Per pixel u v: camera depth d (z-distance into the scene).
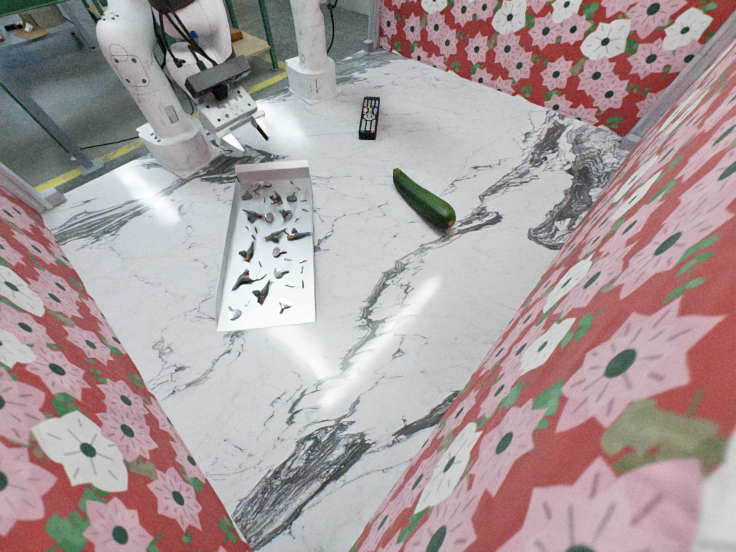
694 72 0.586
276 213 0.620
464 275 0.530
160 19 0.466
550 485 0.113
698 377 0.089
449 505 0.181
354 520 0.348
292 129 0.789
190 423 0.407
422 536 0.183
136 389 0.396
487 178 0.670
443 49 0.914
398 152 0.727
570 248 0.466
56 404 0.256
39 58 2.973
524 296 0.505
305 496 0.361
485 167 0.691
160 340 0.473
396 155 0.721
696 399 0.085
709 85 0.413
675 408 0.089
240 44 2.601
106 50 0.500
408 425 0.401
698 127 0.302
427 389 0.426
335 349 0.460
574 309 0.237
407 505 0.257
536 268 0.535
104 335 0.441
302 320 0.486
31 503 0.178
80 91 2.587
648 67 0.643
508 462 0.155
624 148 0.715
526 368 0.238
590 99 0.745
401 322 0.483
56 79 2.719
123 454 0.278
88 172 1.967
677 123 0.421
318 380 0.435
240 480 0.371
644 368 0.114
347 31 3.213
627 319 0.152
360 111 0.832
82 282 0.533
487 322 0.480
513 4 0.732
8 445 0.193
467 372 0.438
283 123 0.806
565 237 0.573
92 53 3.017
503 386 0.258
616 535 0.077
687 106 0.449
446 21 0.859
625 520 0.078
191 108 2.401
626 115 0.717
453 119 0.802
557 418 0.143
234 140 0.581
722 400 0.078
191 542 0.265
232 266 0.548
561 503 0.102
